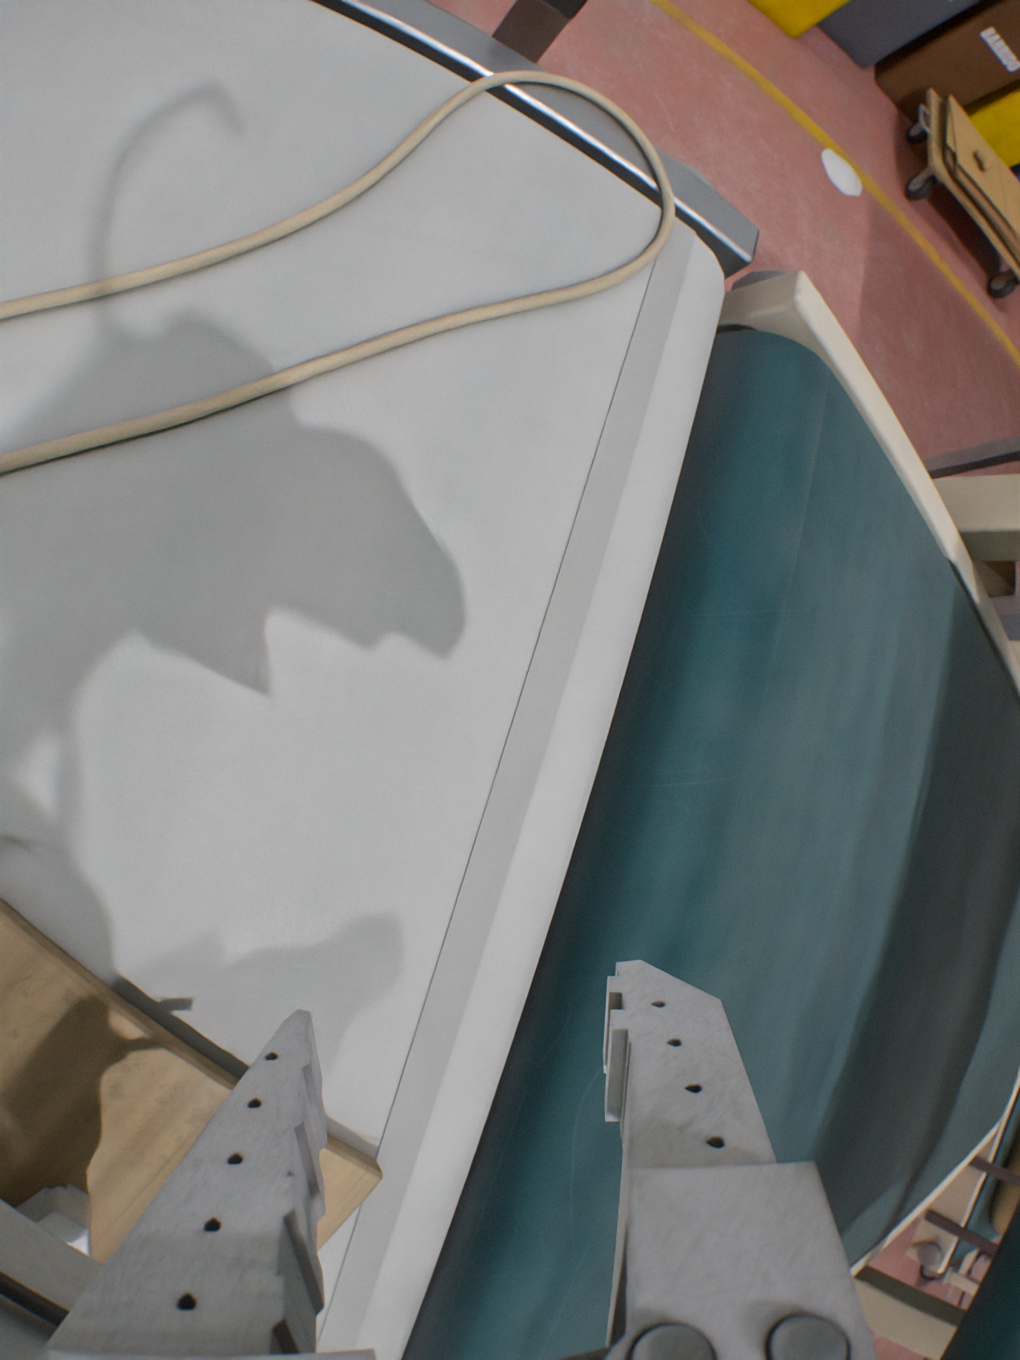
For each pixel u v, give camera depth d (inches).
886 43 54.50
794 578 11.62
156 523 6.83
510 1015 9.10
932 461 43.69
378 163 7.63
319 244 7.50
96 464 6.52
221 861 7.19
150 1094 6.41
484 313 8.31
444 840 8.37
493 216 8.54
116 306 6.49
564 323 9.05
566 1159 9.82
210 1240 2.21
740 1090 3.07
